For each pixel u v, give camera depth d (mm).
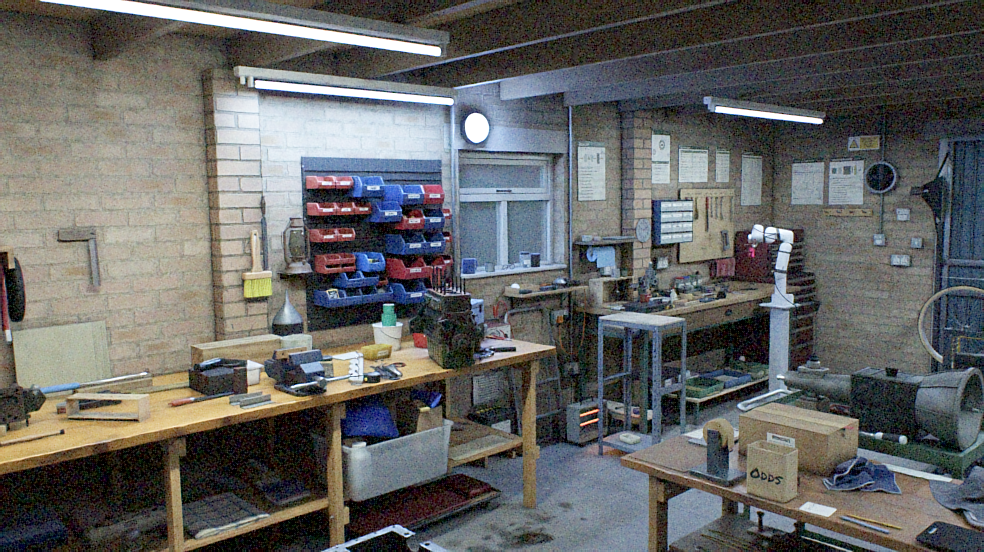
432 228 4642
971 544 2009
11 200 3175
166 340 3635
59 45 3256
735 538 2805
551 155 5446
